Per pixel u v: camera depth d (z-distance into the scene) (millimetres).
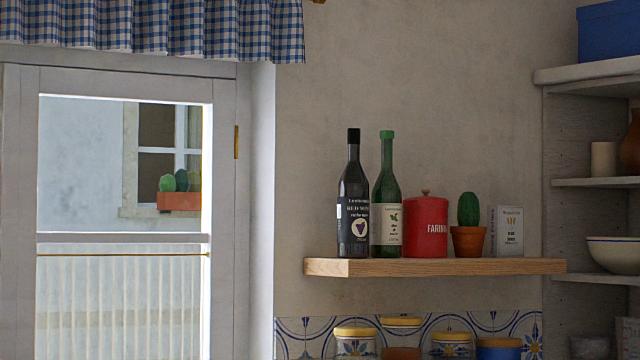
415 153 3319
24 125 2917
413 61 3323
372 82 3258
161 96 3089
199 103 3142
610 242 3353
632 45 3310
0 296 2870
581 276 3397
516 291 3475
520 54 3502
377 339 3236
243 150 3204
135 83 3056
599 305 3588
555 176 3519
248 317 3199
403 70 3306
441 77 3367
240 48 3021
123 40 2820
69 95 2975
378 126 3263
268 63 3147
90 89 2999
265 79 3158
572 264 3542
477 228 3218
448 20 3383
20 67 2905
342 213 3046
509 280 3463
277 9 3066
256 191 3181
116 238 3035
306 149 3155
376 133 3260
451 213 3372
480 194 3421
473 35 3423
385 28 3282
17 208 2893
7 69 2889
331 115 3194
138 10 2902
